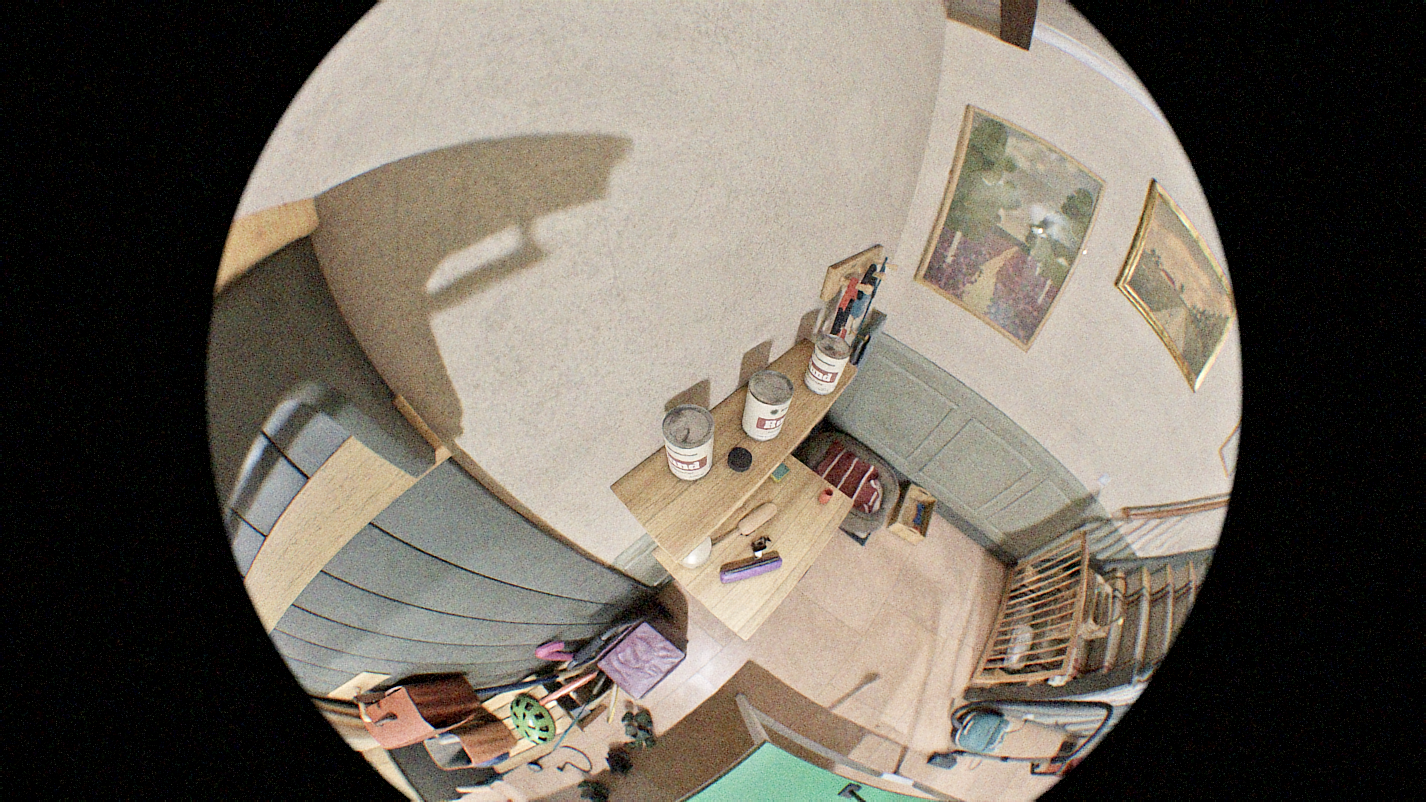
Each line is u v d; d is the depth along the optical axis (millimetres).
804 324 714
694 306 373
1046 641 532
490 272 164
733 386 598
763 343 593
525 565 343
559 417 297
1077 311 587
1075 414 724
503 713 439
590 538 493
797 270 528
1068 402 747
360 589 95
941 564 1394
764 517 894
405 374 138
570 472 357
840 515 936
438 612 213
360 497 104
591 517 457
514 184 140
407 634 156
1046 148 362
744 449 499
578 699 657
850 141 395
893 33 232
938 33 292
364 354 98
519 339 215
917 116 539
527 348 226
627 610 1049
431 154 79
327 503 71
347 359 74
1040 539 1019
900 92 396
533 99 105
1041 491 976
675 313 353
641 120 173
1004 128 452
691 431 410
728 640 1159
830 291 664
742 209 328
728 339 482
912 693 814
